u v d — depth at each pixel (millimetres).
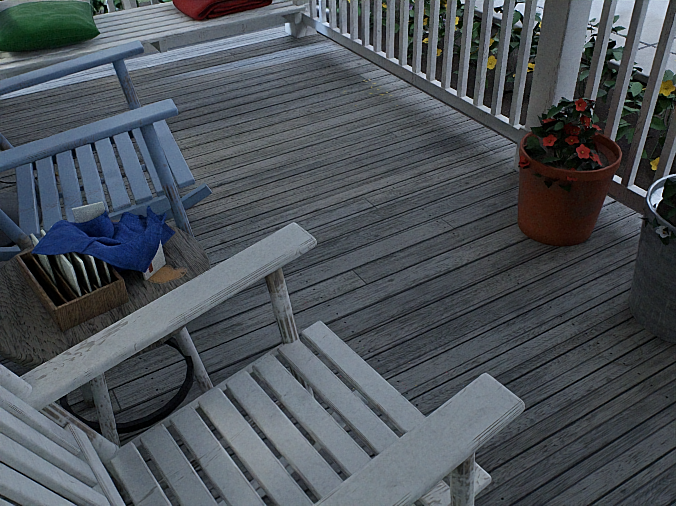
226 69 3865
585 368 1953
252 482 1620
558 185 2259
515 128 2865
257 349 2050
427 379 1935
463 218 2587
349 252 2432
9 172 2967
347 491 882
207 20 3098
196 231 2564
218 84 3693
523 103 3407
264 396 1327
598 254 2384
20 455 857
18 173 2132
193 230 2570
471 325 2110
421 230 2531
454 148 3037
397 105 3409
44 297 1363
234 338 2094
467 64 3037
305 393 1318
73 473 1012
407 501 864
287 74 3781
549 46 2503
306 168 2927
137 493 1197
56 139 1728
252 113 3386
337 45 4128
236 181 2854
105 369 1118
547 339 2051
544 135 2290
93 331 1366
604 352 2002
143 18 3146
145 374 1980
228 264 1255
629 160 2413
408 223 2570
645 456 1708
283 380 1349
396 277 2311
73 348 1145
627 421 1797
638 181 2778
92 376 1108
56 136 1741
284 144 3111
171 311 1181
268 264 1241
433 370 1962
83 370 1104
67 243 1398
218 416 1306
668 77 2904
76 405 1892
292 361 1380
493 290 2242
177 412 1341
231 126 3274
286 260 1256
